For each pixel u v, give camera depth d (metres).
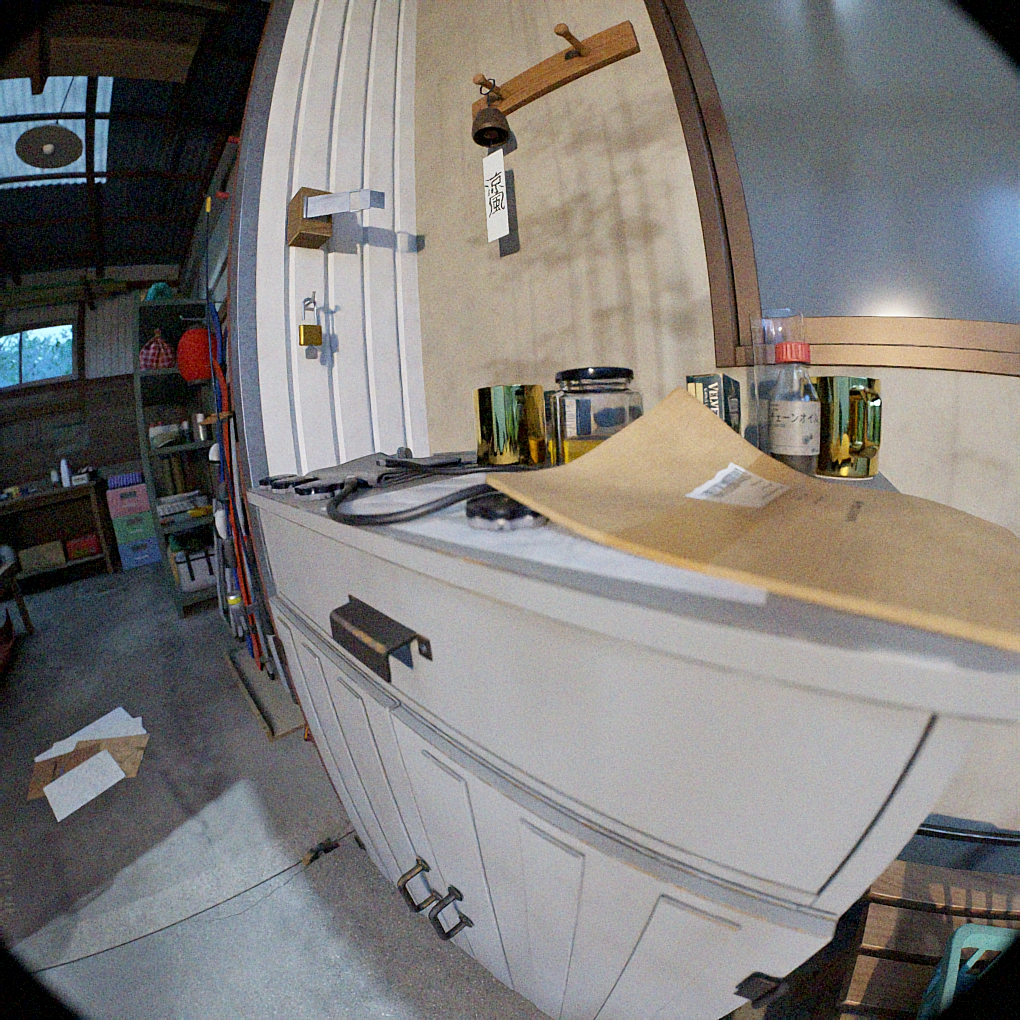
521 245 0.584
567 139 0.477
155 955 0.286
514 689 0.192
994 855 0.173
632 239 0.466
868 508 0.178
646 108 0.387
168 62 0.554
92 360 2.466
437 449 0.822
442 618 0.220
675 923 0.124
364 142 0.616
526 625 0.176
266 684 1.270
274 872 0.580
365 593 0.283
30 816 0.428
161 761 0.824
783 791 0.105
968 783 0.242
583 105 0.441
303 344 0.578
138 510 2.579
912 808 0.070
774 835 0.107
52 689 0.981
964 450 0.258
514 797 0.195
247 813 0.728
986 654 0.056
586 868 0.164
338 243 0.621
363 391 0.710
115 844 0.498
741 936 0.103
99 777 0.675
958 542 0.114
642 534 0.171
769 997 0.081
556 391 0.492
